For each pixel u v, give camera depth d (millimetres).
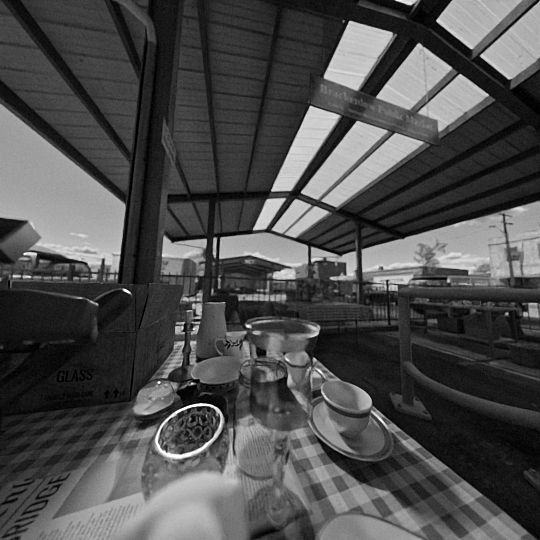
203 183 6047
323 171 6265
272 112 3936
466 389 1700
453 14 2657
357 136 4783
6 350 194
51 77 2703
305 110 3822
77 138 3722
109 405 339
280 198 7598
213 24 2457
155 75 1627
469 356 2589
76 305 159
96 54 2560
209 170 5443
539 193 5143
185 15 2346
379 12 2424
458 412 1371
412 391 1397
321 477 219
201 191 6509
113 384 349
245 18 2457
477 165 4803
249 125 4133
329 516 182
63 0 2065
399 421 1261
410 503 194
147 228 1492
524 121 3606
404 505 193
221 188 6573
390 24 2569
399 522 178
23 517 175
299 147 5150
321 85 2114
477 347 3028
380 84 3531
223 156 4965
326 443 251
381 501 196
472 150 4370
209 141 4380
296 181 7002
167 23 1701
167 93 1640
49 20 2196
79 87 2821
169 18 1711
